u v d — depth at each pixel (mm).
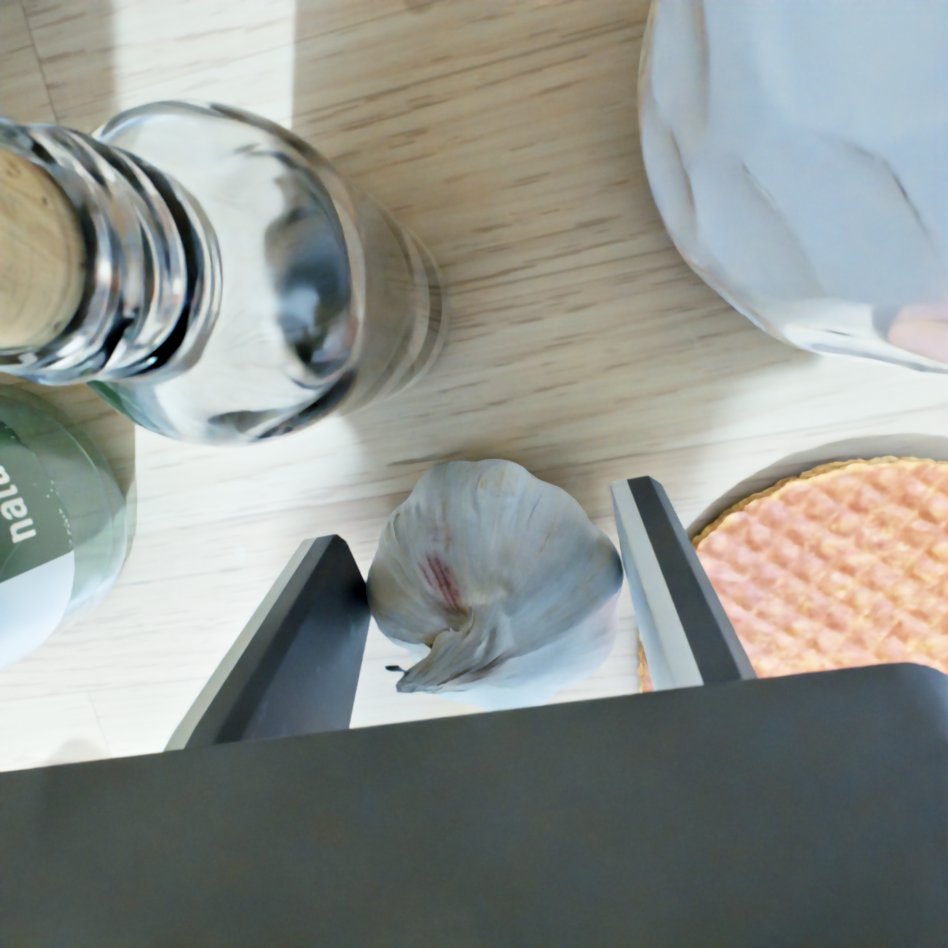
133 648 161
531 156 122
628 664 144
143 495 150
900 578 126
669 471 133
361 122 124
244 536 149
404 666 152
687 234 92
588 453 134
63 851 51
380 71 121
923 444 125
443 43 119
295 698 89
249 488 146
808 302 73
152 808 52
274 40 123
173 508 150
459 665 96
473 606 98
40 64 129
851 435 126
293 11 121
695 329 125
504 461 116
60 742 171
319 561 109
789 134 51
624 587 140
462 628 99
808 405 126
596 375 130
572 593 104
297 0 120
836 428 126
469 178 124
